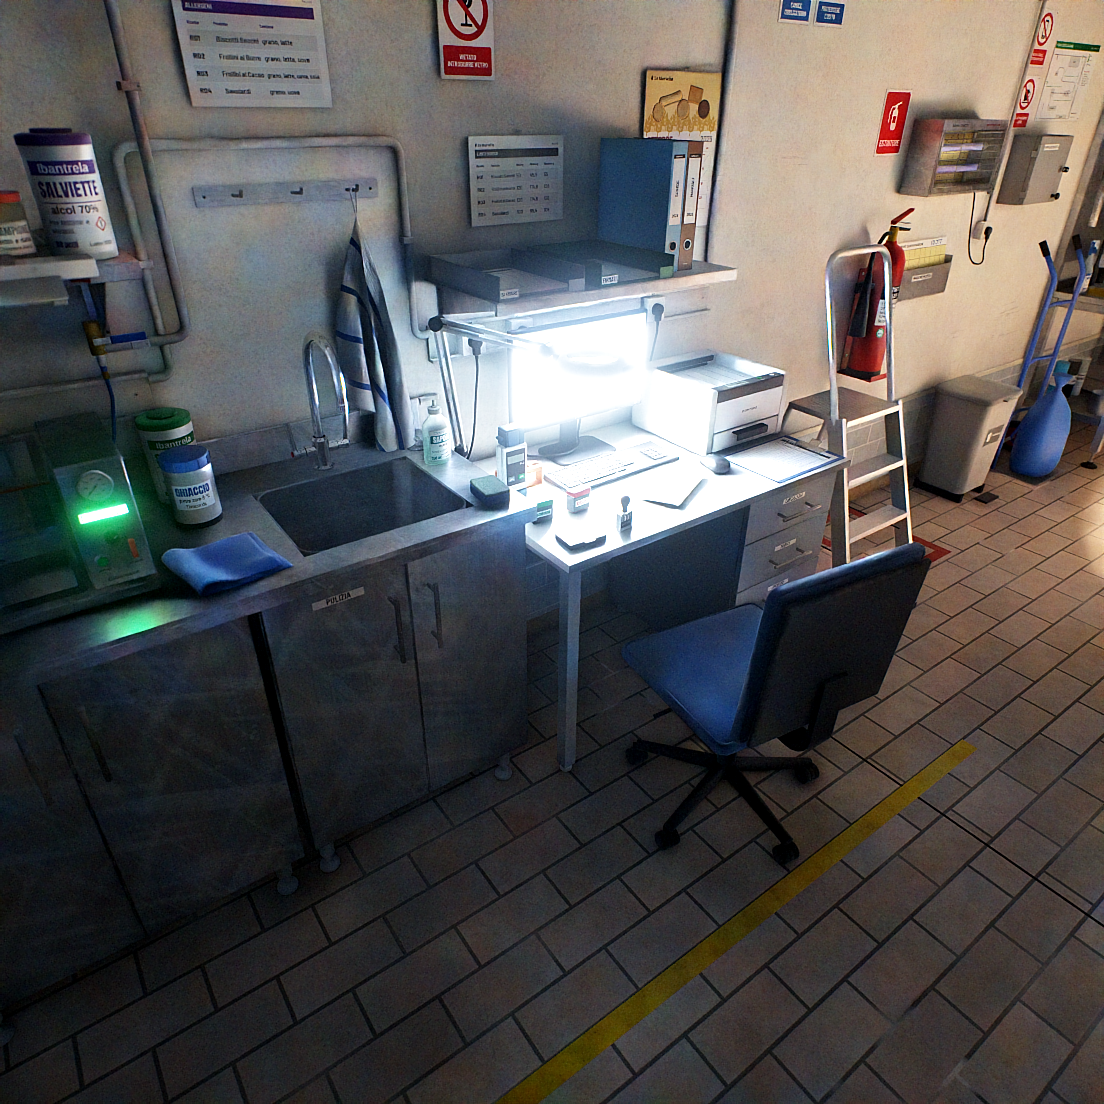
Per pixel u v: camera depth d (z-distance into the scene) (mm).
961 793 2182
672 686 1877
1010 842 2038
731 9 2208
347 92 1706
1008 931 1817
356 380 1915
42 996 1667
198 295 1699
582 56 1999
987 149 3110
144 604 1392
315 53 1627
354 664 1650
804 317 2993
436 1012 1644
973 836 2053
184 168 1585
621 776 2227
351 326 1866
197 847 1606
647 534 1944
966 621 2915
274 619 1487
